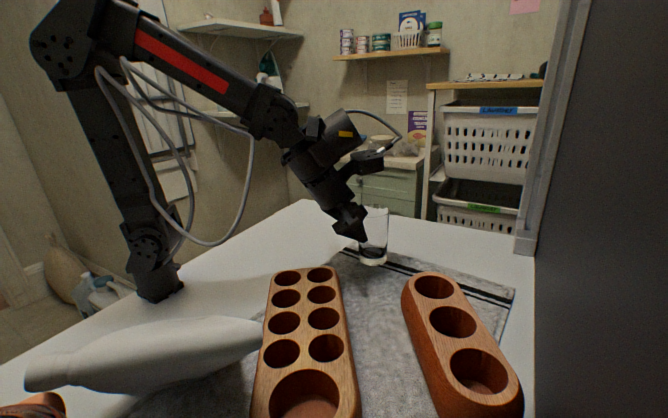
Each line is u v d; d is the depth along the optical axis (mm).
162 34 380
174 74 394
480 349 321
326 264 587
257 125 421
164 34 377
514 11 1214
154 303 505
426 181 1200
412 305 395
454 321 389
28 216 1739
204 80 401
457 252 615
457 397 279
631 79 205
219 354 217
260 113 417
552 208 473
